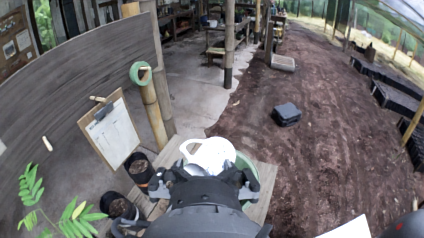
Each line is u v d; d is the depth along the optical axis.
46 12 6.984
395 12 2.146
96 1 2.368
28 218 0.119
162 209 0.511
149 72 0.483
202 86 2.331
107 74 0.389
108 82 0.398
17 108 0.175
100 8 2.521
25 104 0.193
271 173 0.610
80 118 0.336
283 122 1.587
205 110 1.916
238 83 2.377
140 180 0.466
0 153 0.131
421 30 1.454
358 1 4.001
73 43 0.272
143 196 0.548
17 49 1.237
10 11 0.857
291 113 1.616
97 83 0.366
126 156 0.466
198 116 1.839
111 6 2.738
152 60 0.543
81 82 0.320
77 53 0.290
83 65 0.314
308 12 11.174
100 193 1.090
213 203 0.114
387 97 1.623
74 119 0.319
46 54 0.218
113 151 0.412
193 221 0.077
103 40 0.346
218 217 0.082
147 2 0.608
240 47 3.656
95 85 0.361
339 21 4.080
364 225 0.332
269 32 2.579
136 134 0.494
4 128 0.145
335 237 0.349
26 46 1.383
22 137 0.189
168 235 0.067
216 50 2.619
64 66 0.268
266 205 0.506
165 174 0.225
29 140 0.206
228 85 2.212
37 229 0.627
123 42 0.408
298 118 1.631
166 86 0.909
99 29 0.324
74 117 0.319
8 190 0.133
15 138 0.172
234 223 0.078
